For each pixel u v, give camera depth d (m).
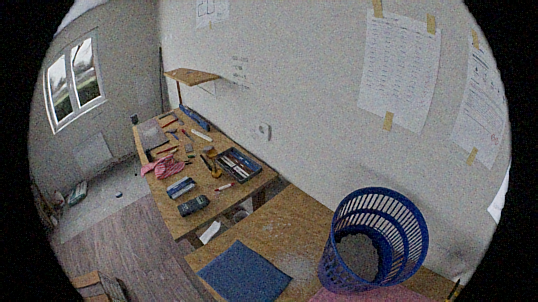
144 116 2.196
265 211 0.729
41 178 0.671
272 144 0.851
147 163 0.909
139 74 1.859
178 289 0.924
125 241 1.154
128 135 2.094
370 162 0.508
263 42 0.619
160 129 1.214
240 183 0.818
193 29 0.964
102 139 1.696
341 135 0.557
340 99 0.506
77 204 1.273
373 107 0.433
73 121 1.242
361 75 0.421
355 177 0.575
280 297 0.424
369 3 0.290
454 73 0.206
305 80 0.569
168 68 1.711
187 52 1.161
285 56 0.581
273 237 0.627
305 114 0.634
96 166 1.762
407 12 0.228
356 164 0.553
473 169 0.217
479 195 0.193
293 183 0.857
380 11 0.282
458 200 0.271
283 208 0.742
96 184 1.676
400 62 0.317
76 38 0.757
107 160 1.910
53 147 0.964
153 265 1.048
